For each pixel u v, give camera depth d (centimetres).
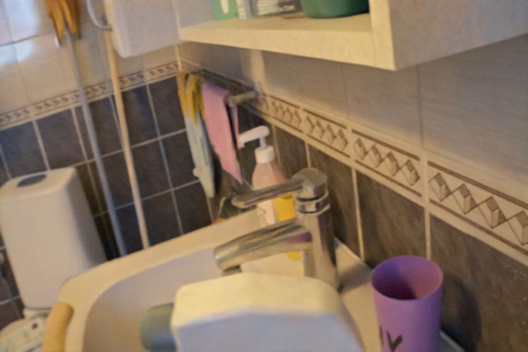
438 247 46.8
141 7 79.4
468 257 42.3
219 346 15.7
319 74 63.7
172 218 194.4
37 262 151.7
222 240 79.8
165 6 80.8
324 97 64.1
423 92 42.9
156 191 189.2
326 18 34.7
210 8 75.1
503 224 36.7
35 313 156.0
